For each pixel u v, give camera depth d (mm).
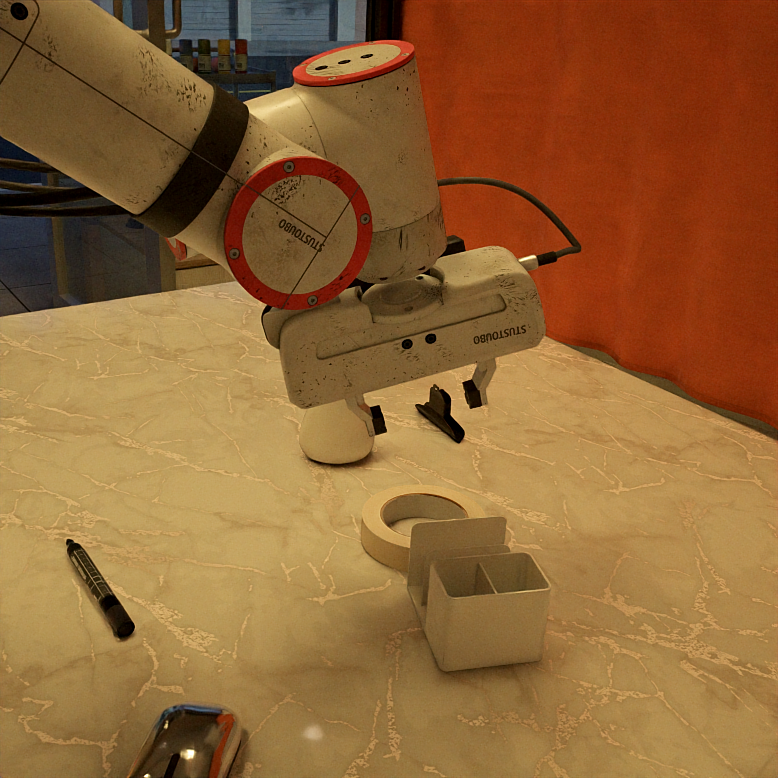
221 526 897
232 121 470
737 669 744
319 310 692
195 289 1530
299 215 486
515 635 726
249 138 478
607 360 2975
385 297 702
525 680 722
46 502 922
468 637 717
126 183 460
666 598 825
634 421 1151
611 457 1062
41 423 1074
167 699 686
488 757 649
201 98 464
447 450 1060
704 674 737
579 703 702
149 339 1323
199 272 2995
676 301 1237
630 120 1236
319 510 931
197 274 2994
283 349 694
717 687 724
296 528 900
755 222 1108
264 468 1003
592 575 852
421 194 636
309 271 500
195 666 719
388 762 641
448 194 1528
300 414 1126
